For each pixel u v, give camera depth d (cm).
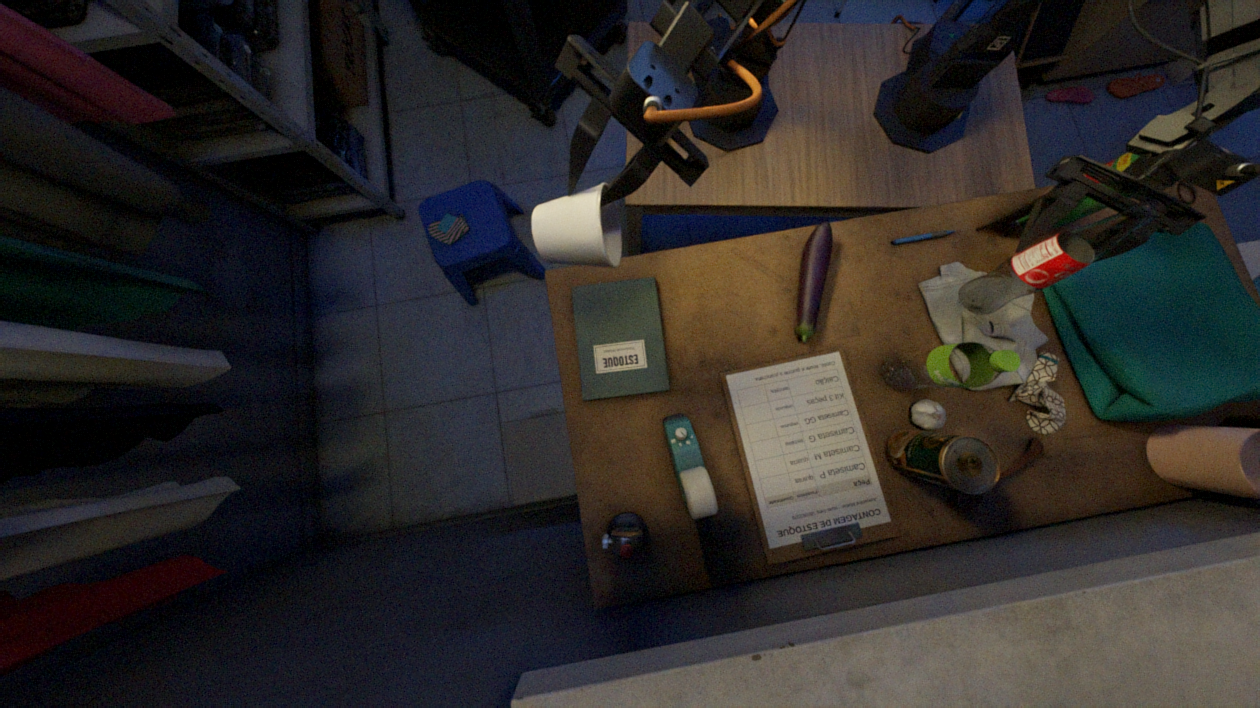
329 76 138.3
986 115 84.5
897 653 16.3
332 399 147.1
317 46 131.7
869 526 61.4
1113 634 16.4
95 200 59.7
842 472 62.7
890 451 62.3
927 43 82.9
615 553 56.6
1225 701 15.9
